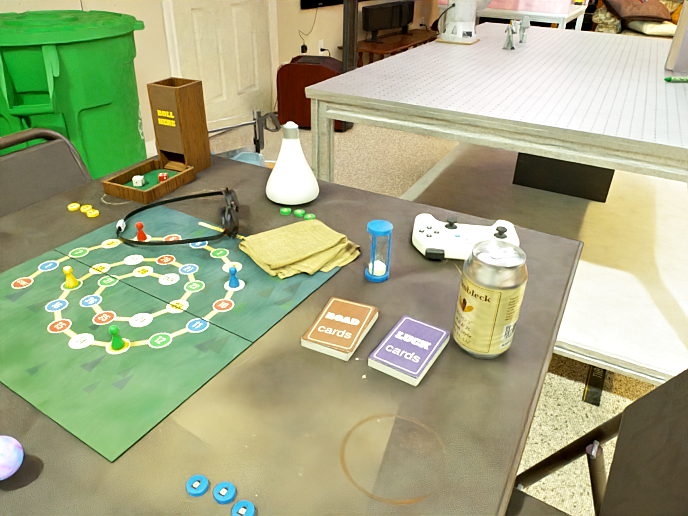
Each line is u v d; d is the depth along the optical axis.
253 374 0.544
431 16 6.052
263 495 0.423
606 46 2.145
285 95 3.451
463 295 0.547
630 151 1.077
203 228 0.815
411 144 3.380
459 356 0.574
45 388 0.515
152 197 0.897
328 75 3.336
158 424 0.484
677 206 2.071
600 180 2.051
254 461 0.451
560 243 0.801
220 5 3.152
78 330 0.594
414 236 0.771
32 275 0.690
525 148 1.180
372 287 0.687
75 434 0.468
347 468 0.447
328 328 0.591
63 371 0.537
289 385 0.531
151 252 0.748
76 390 0.514
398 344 0.569
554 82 1.502
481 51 1.940
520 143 1.187
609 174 2.025
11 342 0.573
